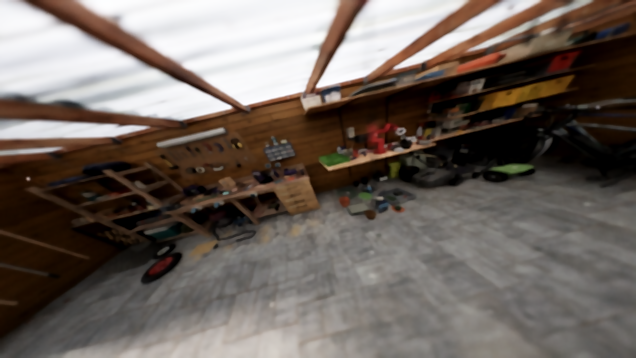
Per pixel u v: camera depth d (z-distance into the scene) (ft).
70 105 2.589
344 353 2.392
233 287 3.955
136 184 5.222
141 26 1.518
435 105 6.169
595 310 2.241
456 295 2.770
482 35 3.705
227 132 5.518
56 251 5.372
